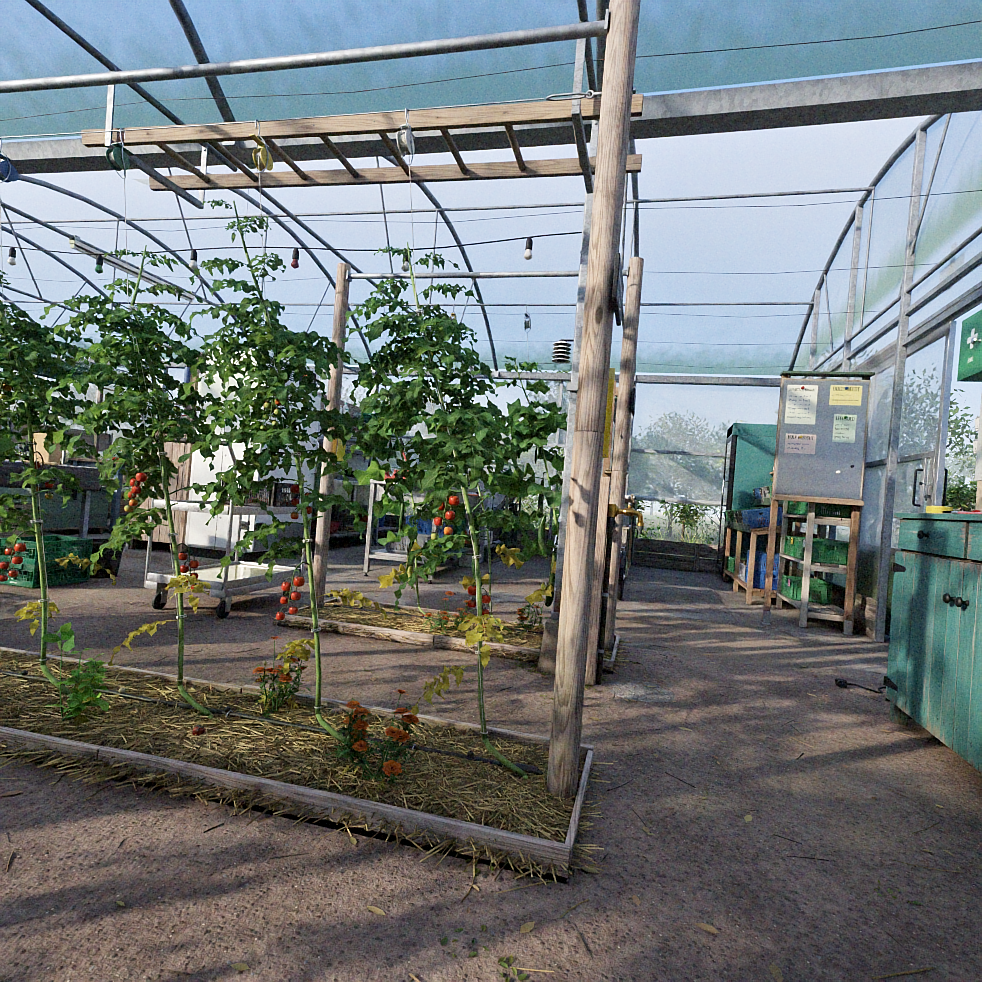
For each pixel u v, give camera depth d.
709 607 5.363
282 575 3.993
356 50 1.818
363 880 1.282
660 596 5.791
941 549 2.257
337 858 1.349
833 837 1.621
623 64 1.603
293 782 1.558
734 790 1.839
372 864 1.337
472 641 1.569
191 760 1.635
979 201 3.594
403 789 1.551
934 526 2.324
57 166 3.822
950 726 2.106
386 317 1.628
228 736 1.792
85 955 1.046
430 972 1.057
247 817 1.484
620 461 3.267
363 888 1.258
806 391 4.731
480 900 1.248
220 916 1.152
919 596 2.402
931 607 2.297
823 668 3.475
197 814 1.483
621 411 3.274
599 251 1.603
